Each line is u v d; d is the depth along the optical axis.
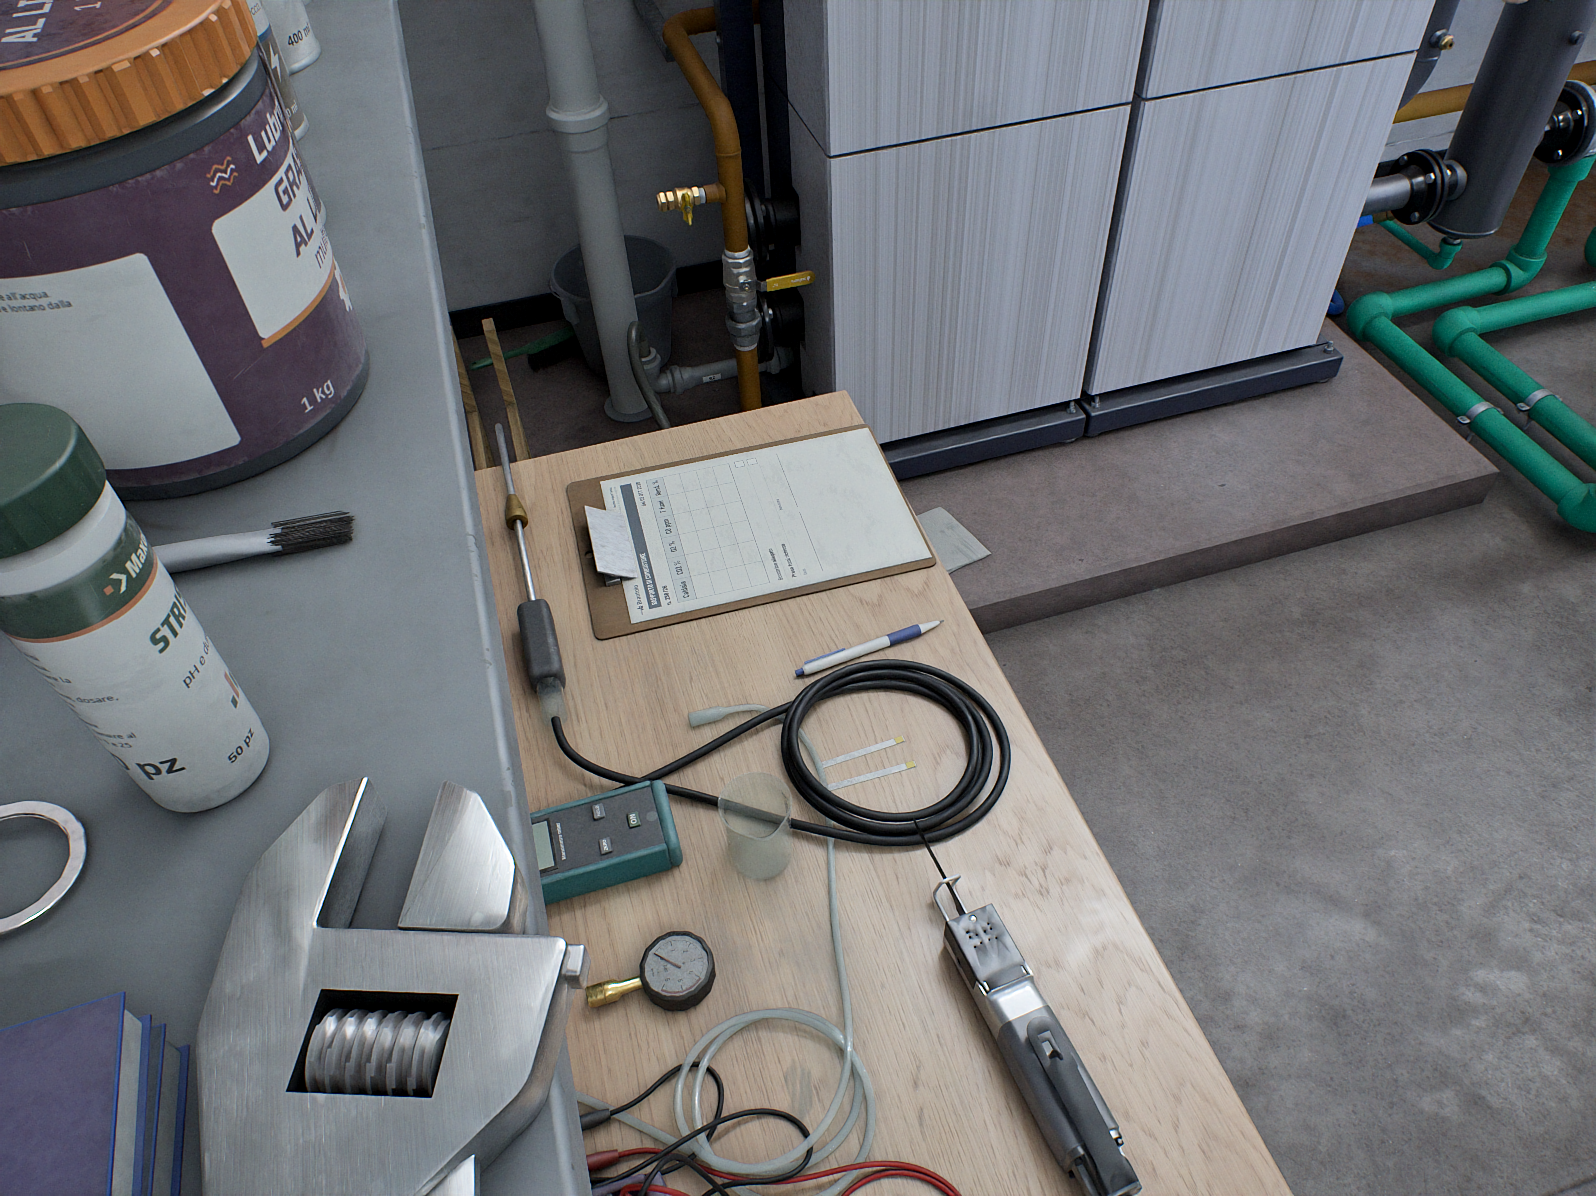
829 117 1.791
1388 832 1.888
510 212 2.625
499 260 2.700
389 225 0.478
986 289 2.116
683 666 1.022
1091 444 2.441
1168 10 1.830
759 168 2.241
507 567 1.117
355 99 0.566
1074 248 2.109
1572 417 2.439
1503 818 1.898
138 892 0.266
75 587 0.223
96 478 0.222
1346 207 2.236
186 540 0.349
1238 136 2.042
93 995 0.249
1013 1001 0.762
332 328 0.372
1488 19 3.051
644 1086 0.770
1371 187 2.511
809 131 1.909
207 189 0.312
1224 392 2.471
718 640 1.041
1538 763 1.968
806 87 1.858
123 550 0.230
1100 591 2.231
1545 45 2.313
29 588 0.219
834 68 1.734
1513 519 2.377
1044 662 2.164
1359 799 1.933
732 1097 0.763
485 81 2.408
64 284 0.304
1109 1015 0.791
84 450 0.219
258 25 0.501
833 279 2.001
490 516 1.169
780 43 1.944
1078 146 1.958
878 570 1.090
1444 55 3.091
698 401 2.597
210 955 0.255
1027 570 2.193
